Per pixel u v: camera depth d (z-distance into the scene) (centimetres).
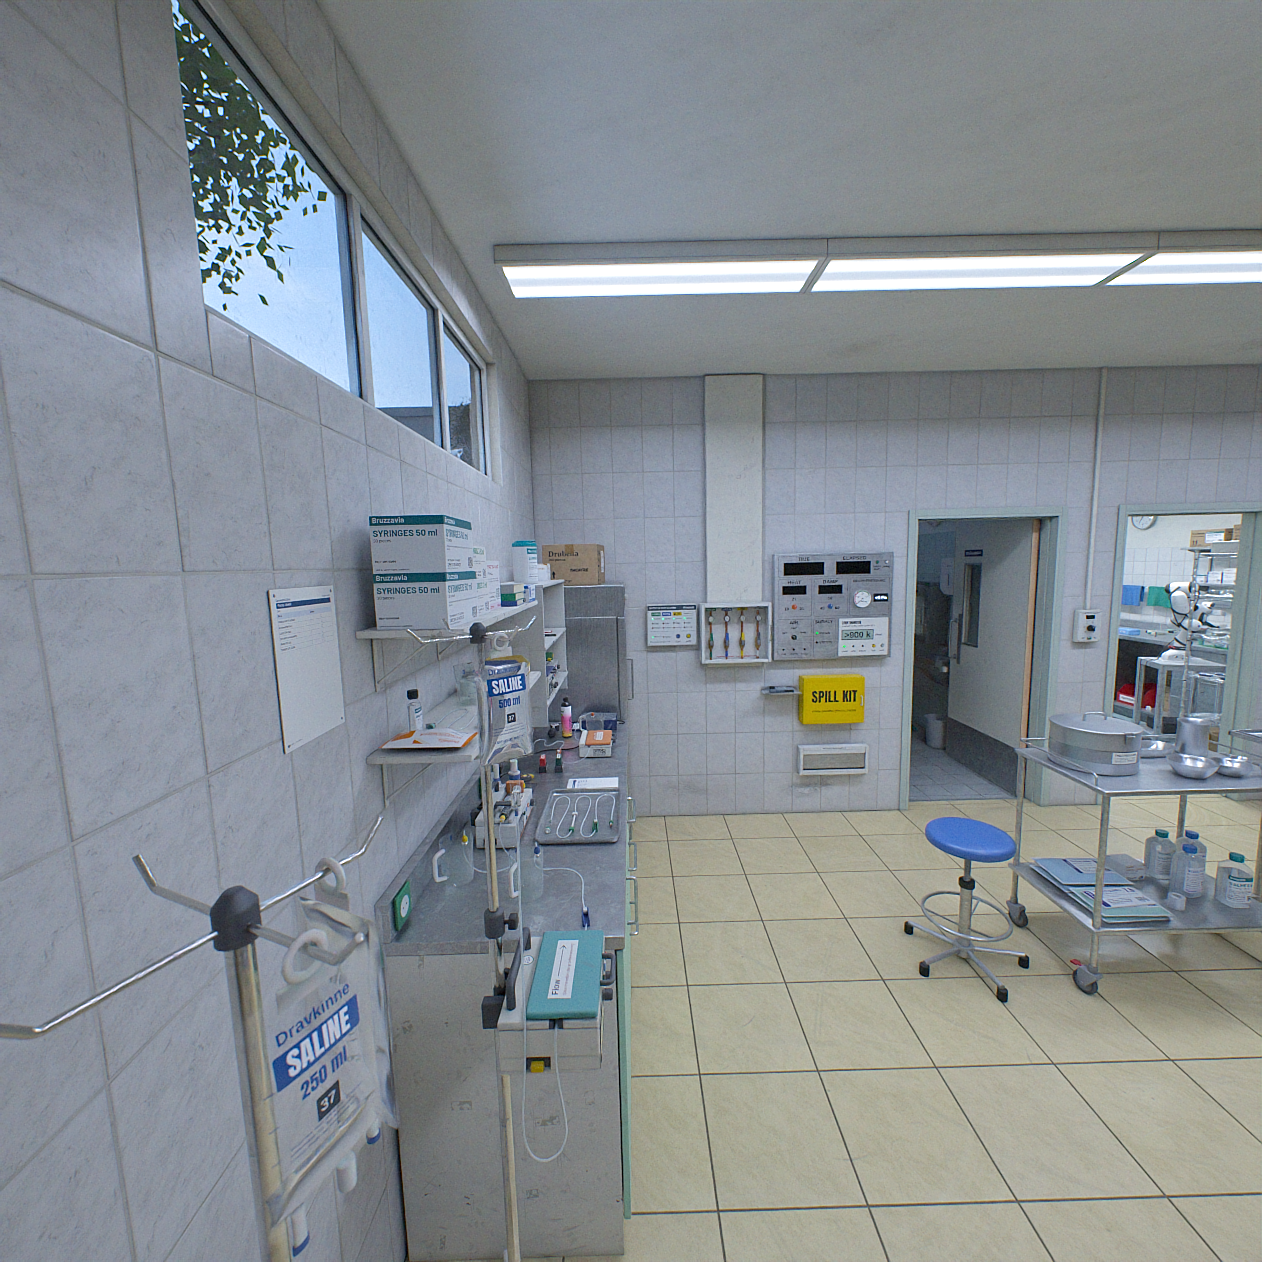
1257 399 369.4
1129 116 155.4
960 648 483.8
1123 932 222.7
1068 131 160.4
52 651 61.3
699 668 387.2
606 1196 144.4
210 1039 82.4
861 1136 175.1
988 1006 224.3
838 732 393.7
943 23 126.9
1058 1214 153.2
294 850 103.7
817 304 265.5
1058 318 287.9
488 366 276.7
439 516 126.6
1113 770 230.2
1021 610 407.1
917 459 372.0
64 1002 61.6
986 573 446.0
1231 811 386.0
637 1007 228.1
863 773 391.2
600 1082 140.5
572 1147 142.6
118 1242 67.2
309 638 109.4
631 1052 207.2
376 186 147.0
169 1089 75.0
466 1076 140.0
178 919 77.2
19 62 59.4
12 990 56.5
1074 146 166.3
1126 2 123.1
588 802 212.1
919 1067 198.5
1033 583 398.0
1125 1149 169.8
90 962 64.8
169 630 76.9
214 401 86.4
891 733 394.1
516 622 238.7
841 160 169.8
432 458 182.3
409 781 141.1
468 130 154.7
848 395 366.6
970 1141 172.8
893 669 388.7
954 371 365.6
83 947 64.1
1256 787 216.5
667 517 375.0
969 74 140.6
